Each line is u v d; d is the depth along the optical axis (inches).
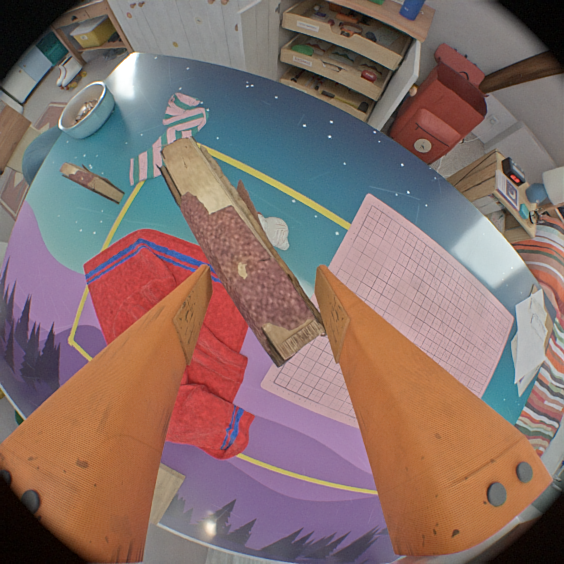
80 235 14.92
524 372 17.75
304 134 16.59
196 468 14.94
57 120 40.12
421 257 16.81
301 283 16.14
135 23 24.47
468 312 17.06
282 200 16.26
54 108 39.91
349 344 2.65
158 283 14.14
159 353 2.07
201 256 15.56
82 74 39.64
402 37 26.70
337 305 3.08
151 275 15.16
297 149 16.49
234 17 23.77
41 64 31.61
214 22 25.36
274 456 15.51
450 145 33.27
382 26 26.51
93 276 14.79
